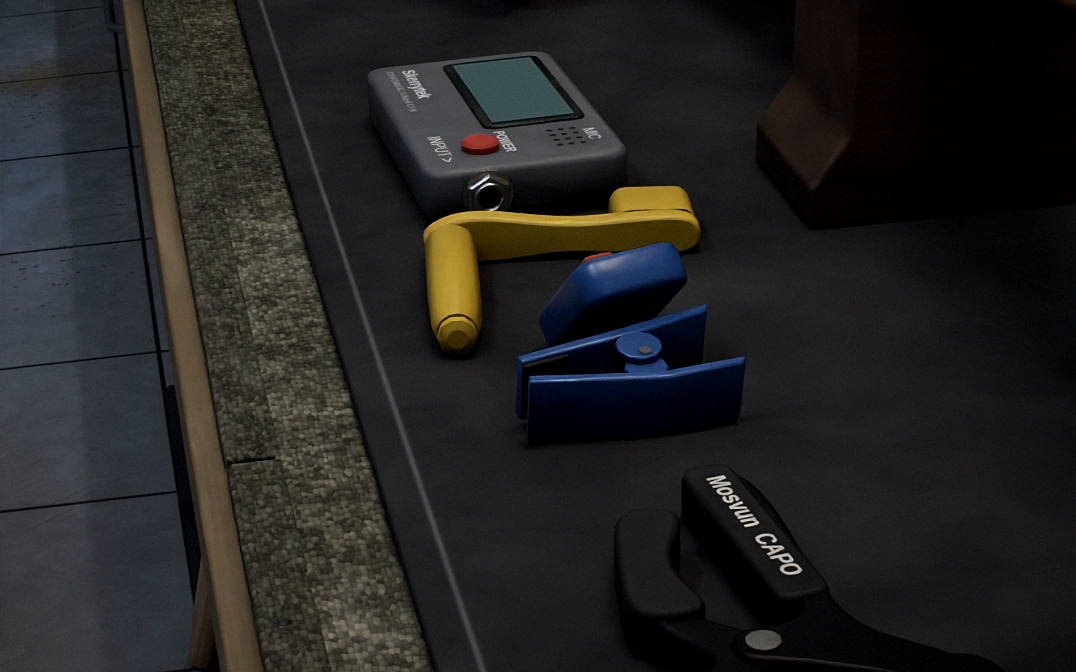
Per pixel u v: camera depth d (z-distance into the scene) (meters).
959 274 0.706
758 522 0.551
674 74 0.867
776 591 0.526
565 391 0.608
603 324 0.644
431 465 0.608
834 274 0.708
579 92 0.798
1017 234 0.732
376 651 0.538
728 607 0.545
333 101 0.849
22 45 3.419
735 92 0.849
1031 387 0.639
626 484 0.597
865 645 0.506
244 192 0.784
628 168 0.786
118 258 2.720
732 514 0.556
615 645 0.532
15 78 3.290
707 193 0.765
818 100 0.751
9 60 3.361
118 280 2.665
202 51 0.914
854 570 0.558
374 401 0.640
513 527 0.579
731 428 0.623
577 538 0.574
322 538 0.583
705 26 0.916
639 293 0.630
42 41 3.433
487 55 0.890
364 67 0.881
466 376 0.653
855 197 0.735
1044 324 0.674
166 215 0.779
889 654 0.503
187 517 2.179
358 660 0.534
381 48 0.900
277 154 0.814
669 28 0.914
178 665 1.966
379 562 0.572
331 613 0.552
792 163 0.748
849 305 0.688
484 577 0.559
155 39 0.929
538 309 0.690
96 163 2.989
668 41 0.900
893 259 0.717
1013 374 0.647
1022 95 0.732
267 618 0.551
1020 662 0.521
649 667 0.524
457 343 0.659
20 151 3.035
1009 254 0.718
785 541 0.544
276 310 0.701
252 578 0.567
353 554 0.576
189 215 0.768
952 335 0.669
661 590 0.527
